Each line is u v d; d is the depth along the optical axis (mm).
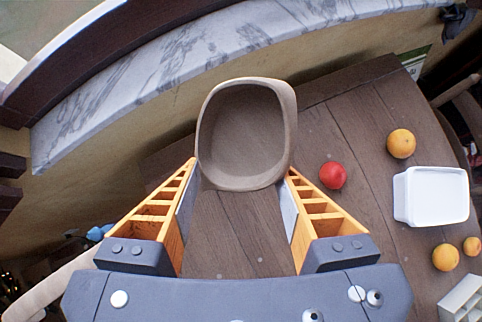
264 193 470
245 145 145
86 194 630
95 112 300
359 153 470
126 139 464
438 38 642
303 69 536
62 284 99
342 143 477
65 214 689
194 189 135
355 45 502
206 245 458
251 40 301
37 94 230
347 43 478
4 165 232
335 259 68
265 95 118
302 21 303
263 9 313
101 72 315
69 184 498
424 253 413
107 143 433
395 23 440
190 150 498
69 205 631
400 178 419
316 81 508
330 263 68
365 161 466
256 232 456
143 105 383
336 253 70
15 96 202
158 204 97
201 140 151
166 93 386
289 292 53
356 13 304
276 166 132
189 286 54
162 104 413
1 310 434
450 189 371
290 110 101
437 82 1267
